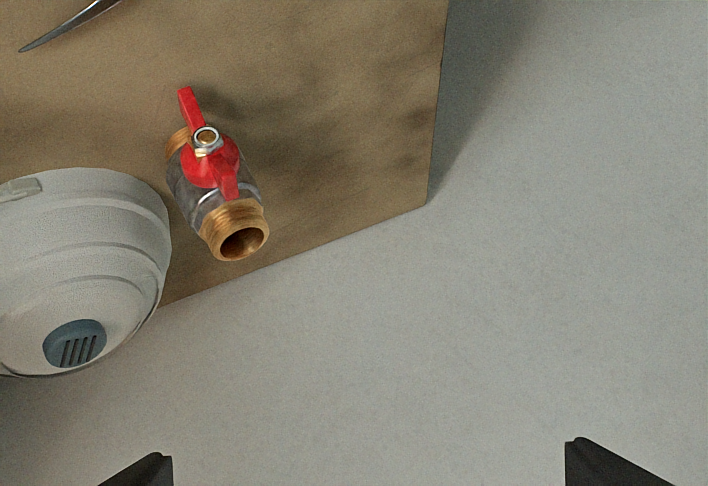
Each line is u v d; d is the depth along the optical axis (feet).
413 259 2.135
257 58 1.661
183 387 1.978
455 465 1.914
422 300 2.087
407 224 2.178
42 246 1.617
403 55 1.806
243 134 1.778
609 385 2.004
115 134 1.649
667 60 2.426
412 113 1.935
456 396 1.984
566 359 2.030
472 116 2.327
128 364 1.999
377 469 1.907
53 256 1.620
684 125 2.330
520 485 1.899
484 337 2.049
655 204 2.220
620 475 0.397
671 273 2.135
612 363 2.028
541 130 2.313
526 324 2.066
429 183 2.232
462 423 1.957
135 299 1.740
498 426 1.955
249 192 1.642
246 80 1.686
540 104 2.350
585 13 2.495
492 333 2.054
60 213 1.632
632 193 2.233
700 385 2.009
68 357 1.712
